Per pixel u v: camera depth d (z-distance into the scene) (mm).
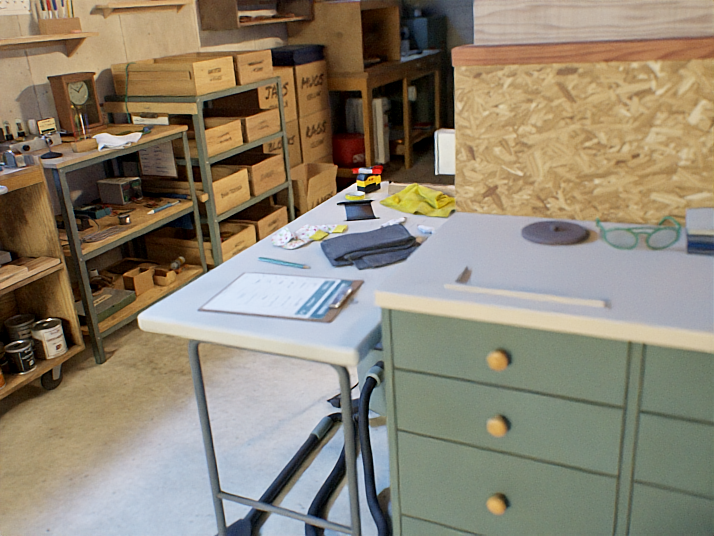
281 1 4782
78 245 2727
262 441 2325
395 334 1334
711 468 1165
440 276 1342
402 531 1511
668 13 1475
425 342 1312
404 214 2134
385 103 5442
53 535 1976
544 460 1304
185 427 2431
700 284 1235
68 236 2706
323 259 1808
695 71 1411
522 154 1614
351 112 5509
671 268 1310
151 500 2085
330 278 1673
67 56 3251
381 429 2346
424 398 1359
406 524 1498
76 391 2712
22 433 2465
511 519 1376
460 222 1646
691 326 1091
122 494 2120
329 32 4832
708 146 1449
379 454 2220
